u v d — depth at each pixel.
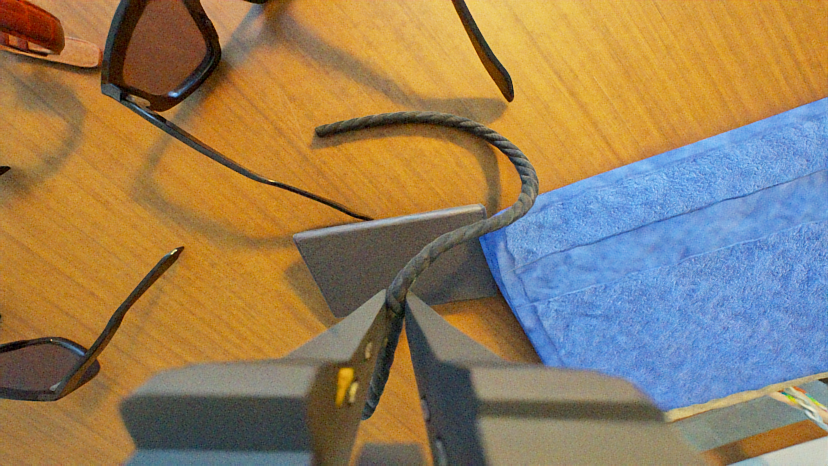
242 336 0.200
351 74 0.150
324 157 0.163
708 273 0.160
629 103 0.152
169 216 0.175
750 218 0.150
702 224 0.151
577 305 0.167
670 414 0.202
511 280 0.160
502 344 0.198
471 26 0.119
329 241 0.151
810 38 0.142
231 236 0.178
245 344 0.202
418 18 0.142
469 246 0.154
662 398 0.186
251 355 0.205
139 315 0.196
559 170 0.163
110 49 0.106
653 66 0.146
